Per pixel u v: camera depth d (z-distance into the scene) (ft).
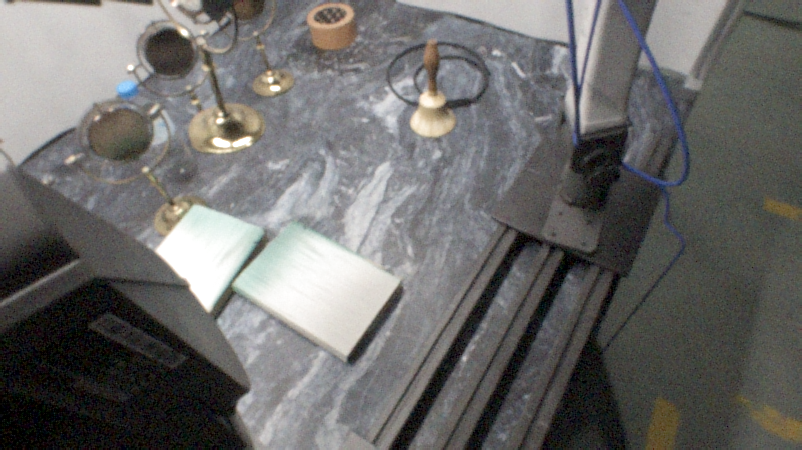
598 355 4.525
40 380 0.291
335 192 2.418
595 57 1.451
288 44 3.288
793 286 4.837
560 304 1.961
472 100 2.732
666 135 2.522
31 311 0.242
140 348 0.335
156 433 0.442
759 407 4.155
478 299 1.893
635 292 4.904
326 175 2.495
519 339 1.779
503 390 1.762
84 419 0.403
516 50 3.078
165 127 2.271
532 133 2.594
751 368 4.364
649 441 4.043
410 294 2.032
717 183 5.719
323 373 1.844
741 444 3.987
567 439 4.093
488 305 1.978
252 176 2.524
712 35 2.451
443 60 3.060
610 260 1.938
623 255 1.948
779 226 5.290
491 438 1.664
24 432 0.387
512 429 1.678
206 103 2.936
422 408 1.740
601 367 4.453
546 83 2.852
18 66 2.513
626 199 2.125
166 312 0.377
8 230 0.247
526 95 2.795
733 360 4.418
